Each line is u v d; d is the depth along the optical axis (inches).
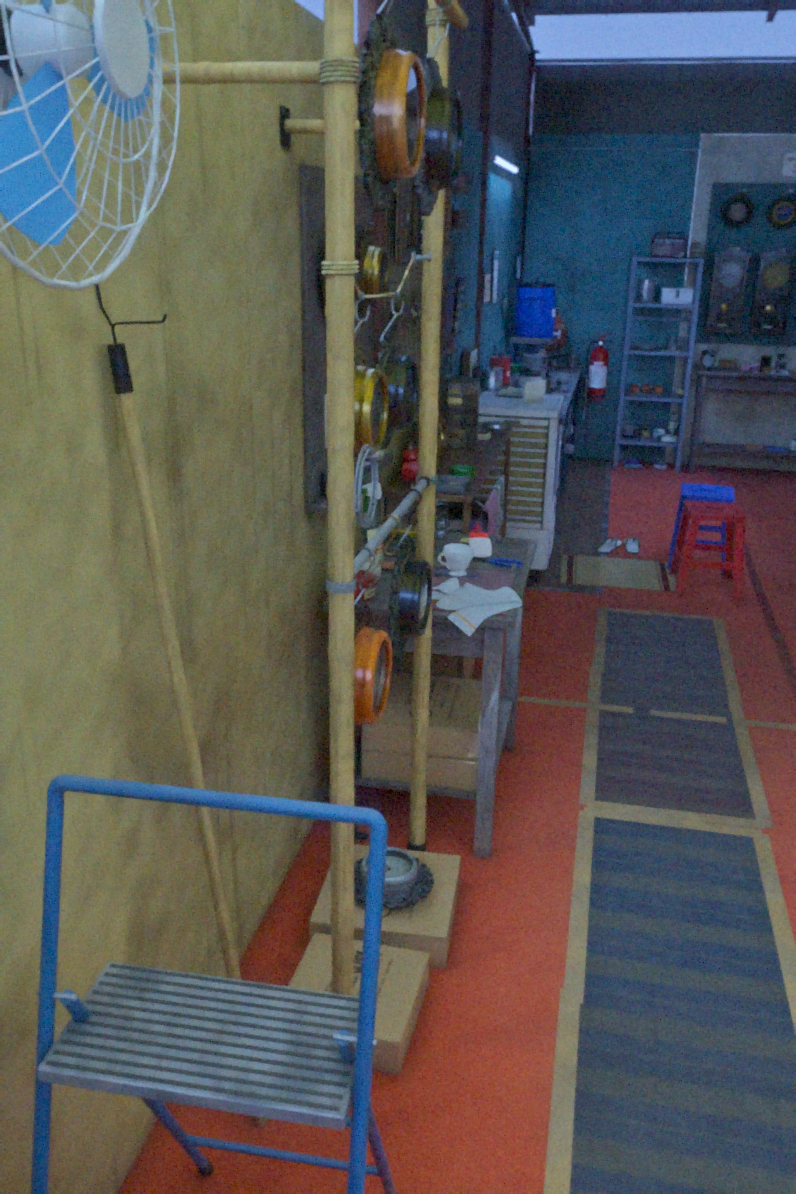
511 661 132.92
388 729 112.19
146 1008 52.83
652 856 114.79
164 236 67.31
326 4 55.09
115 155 59.99
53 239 35.82
